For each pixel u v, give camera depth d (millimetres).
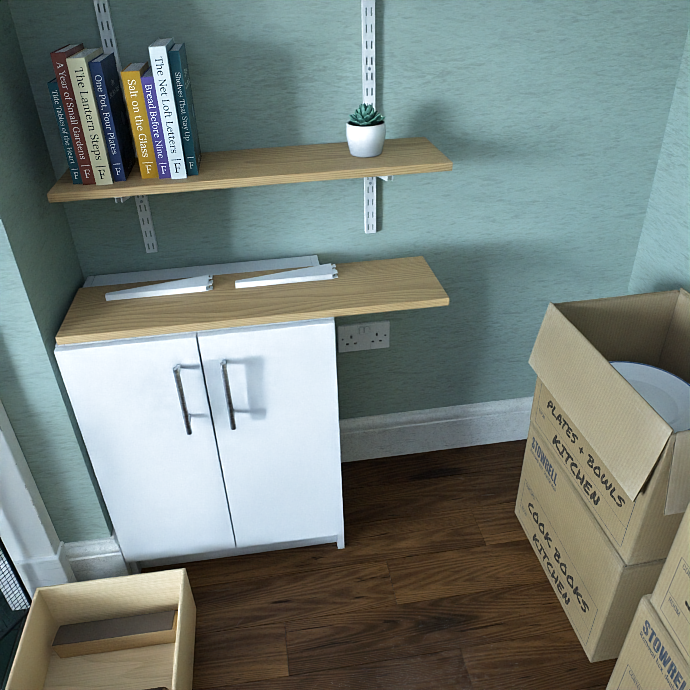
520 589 1521
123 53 1260
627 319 1425
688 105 1427
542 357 1383
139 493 1413
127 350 1211
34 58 1241
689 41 1399
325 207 1501
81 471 1380
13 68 1181
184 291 1336
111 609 1450
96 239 1459
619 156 1540
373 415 1871
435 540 1659
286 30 1282
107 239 1463
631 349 1475
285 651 1404
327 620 1467
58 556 1444
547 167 1529
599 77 1428
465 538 1661
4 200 1082
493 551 1622
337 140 1419
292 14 1268
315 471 1456
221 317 1241
